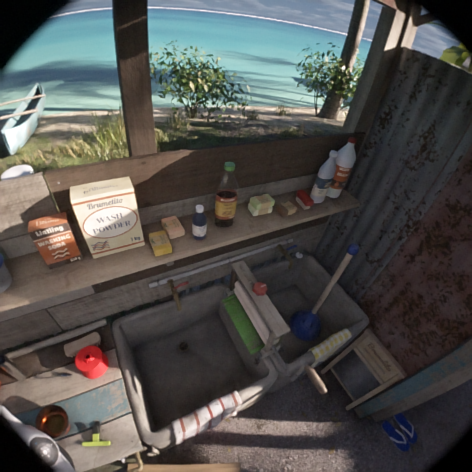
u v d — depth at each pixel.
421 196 1.078
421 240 1.128
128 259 0.817
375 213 1.315
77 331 1.100
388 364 1.419
